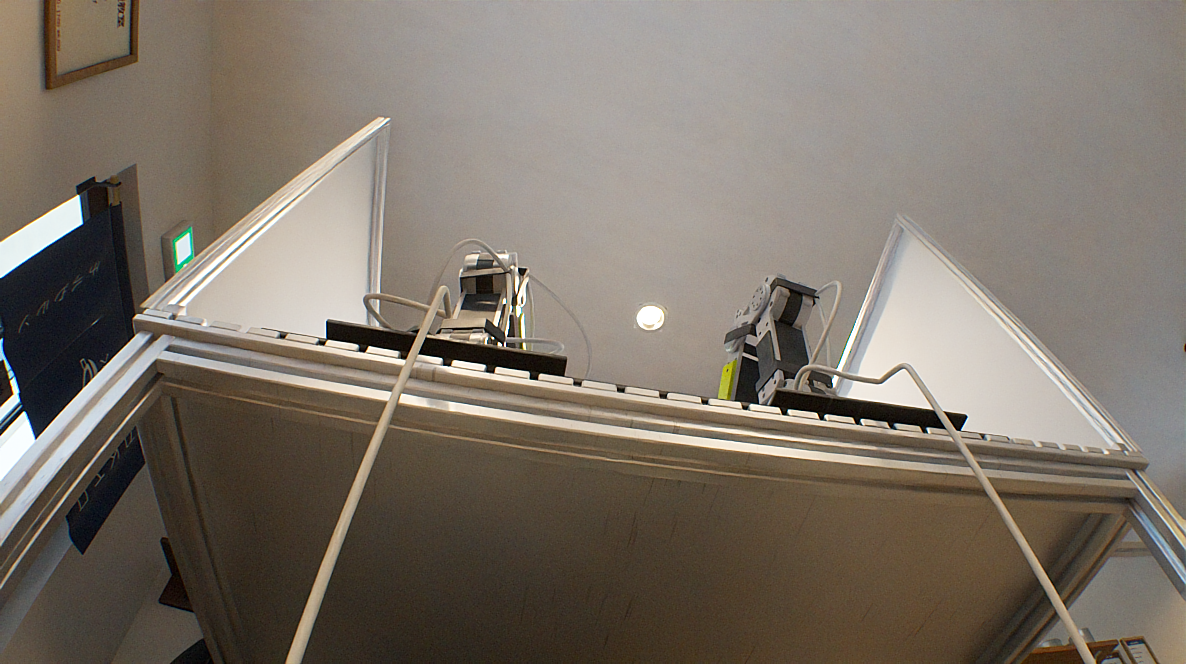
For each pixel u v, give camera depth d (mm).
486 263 971
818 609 766
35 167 1172
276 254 899
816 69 1995
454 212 2200
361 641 781
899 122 2080
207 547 675
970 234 2282
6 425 1305
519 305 1075
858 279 2363
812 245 2295
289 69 1929
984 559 742
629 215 2227
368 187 1318
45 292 1198
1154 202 2214
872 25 1922
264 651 802
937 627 808
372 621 759
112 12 1295
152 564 1936
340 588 728
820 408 668
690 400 622
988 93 2024
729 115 2068
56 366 1292
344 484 646
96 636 1557
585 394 599
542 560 703
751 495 665
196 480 628
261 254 845
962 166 2155
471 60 1956
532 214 2214
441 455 629
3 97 1006
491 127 2065
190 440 608
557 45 1945
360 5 1848
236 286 781
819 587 744
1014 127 2081
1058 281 2385
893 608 776
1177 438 2861
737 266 2328
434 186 2153
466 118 2047
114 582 1683
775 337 951
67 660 1390
